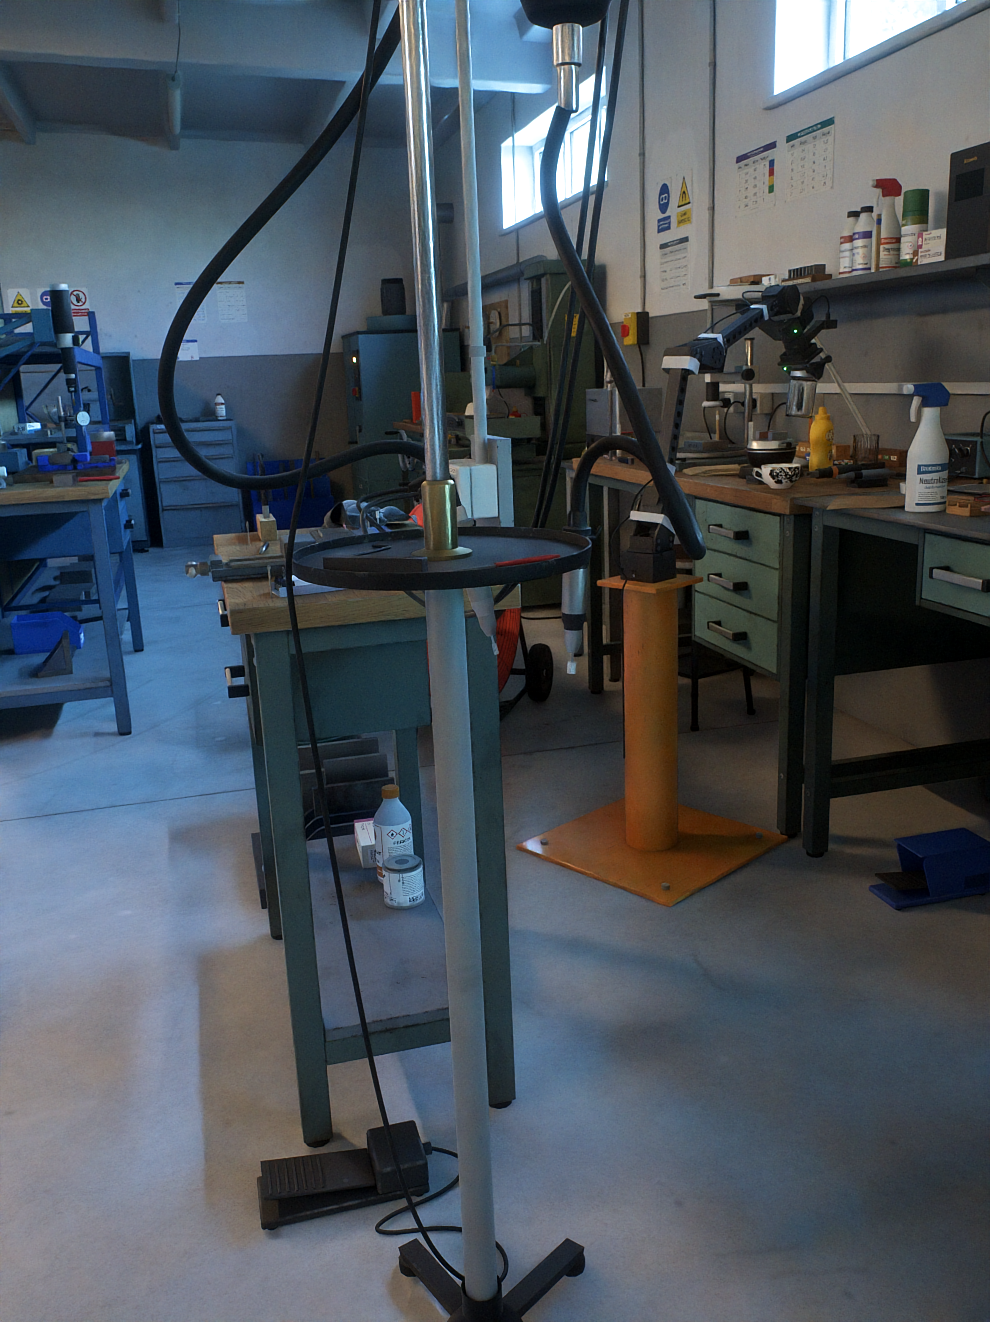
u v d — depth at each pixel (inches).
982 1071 72.63
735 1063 74.51
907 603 108.70
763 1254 58.44
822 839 104.41
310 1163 64.04
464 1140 48.98
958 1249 58.24
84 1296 57.52
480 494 60.13
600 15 37.77
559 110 38.51
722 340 104.39
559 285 209.55
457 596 42.96
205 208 326.20
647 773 104.68
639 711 103.43
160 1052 78.39
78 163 314.79
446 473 42.00
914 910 94.15
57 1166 67.27
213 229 328.08
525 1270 58.03
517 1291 54.72
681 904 96.87
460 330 326.03
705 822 112.84
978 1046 75.27
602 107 225.97
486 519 63.48
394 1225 61.48
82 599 213.69
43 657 162.64
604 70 205.49
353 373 328.03
